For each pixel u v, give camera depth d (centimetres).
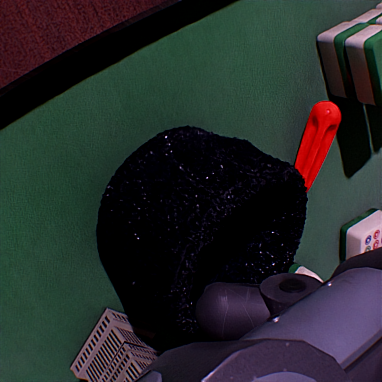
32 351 20.5
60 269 20.1
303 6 22.8
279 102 23.9
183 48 20.0
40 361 20.9
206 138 19.0
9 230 18.2
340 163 28.1
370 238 29.1
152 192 16.8
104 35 16.9
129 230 17.0
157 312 16.0
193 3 19.5
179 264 14.7
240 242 19.2
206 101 21.5
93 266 20.9
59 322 20.8
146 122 20.2
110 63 18.4
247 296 10.1
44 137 17.9
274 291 10.0
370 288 5.5
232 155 16.9
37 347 20.6
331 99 26.0
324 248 29.9
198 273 19.3
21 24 14.9
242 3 20.8
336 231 30.1
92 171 19.5
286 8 22.3
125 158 20.2
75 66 17.7
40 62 15.7
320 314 5.2
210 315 10.1
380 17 23.0
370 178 30.5
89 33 16.4
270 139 24.3
